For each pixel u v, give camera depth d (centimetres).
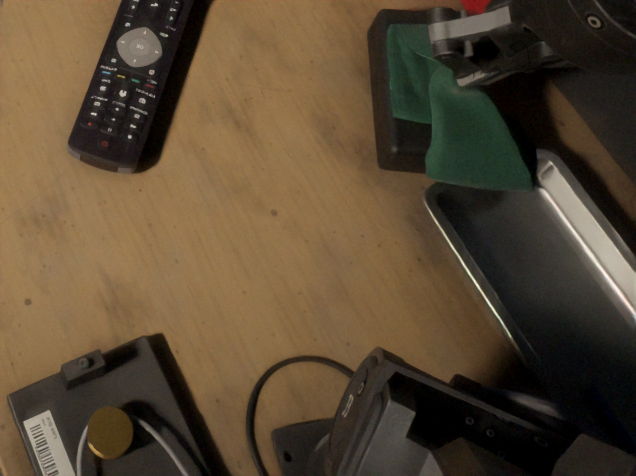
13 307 59.0
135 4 67.3
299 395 56.8
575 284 60.1
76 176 63.3
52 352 57.7
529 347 56.3
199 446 55.4
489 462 35.4
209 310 59.1
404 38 62.2
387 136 61.9
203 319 58.8
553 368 57.6
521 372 57.8
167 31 66.4
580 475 19.9
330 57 67.9
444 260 60.9
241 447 55.4
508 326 56.8
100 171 63.4
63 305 59.1
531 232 61.6
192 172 63.5
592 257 60.7
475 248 61.0
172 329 58.5
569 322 58.9
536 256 60.8
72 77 66.9
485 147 60.0
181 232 61.5
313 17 69.5
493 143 60.0
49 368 57.3
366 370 43.9
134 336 58.3
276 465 55.0
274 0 70.2
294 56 67.9
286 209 62.3
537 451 41.1
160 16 67.0
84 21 69.1
